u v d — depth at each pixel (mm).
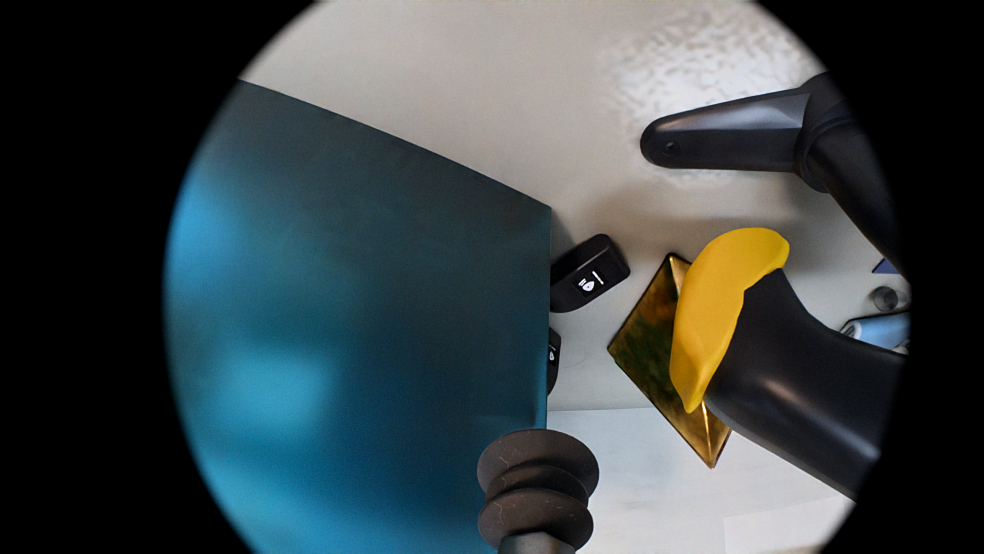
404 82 119
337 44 102
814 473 59
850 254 186
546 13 97
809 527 328
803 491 360
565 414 492
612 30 101
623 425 469
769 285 68
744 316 67
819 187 124
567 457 57
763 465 396
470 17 98
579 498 53
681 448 435
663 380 240
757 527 349
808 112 101
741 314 67
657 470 424
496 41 107
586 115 133
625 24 98
